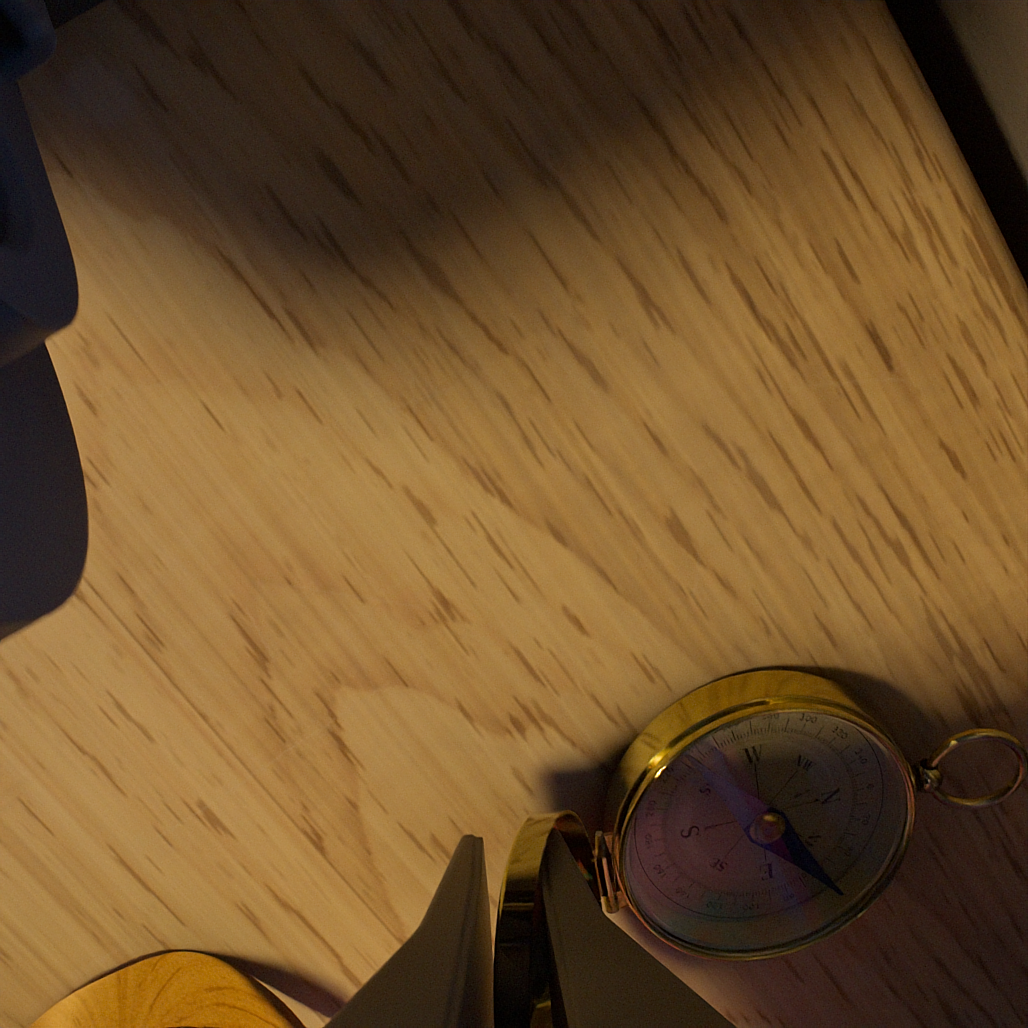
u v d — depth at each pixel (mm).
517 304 232
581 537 249
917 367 246
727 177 230
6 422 109
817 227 235
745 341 240
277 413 233
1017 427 253
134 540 237
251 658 248
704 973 287
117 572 239
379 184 222
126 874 260
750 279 236
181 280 223
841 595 260
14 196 107
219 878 263
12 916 260
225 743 253
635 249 232
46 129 212
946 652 268
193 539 239
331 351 231
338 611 247
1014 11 214
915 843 283
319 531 241
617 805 260
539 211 227
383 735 257
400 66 216
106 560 238
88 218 218
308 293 227
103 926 263
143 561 239
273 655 248
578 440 242
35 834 254
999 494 257
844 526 255
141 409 230
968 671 270
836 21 223
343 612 247
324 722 254
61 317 101
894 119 230
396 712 256
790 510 252
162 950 267
